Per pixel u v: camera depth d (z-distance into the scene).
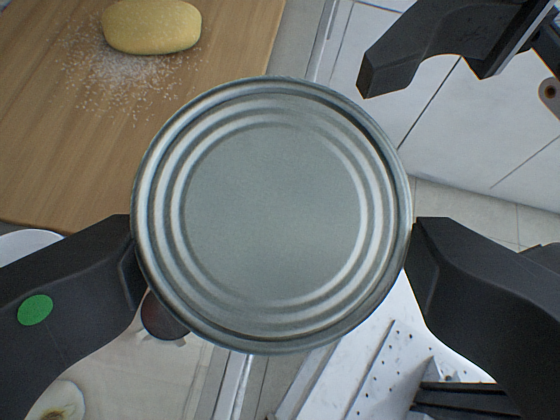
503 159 1.225
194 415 0.321
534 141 1.123
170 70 0.456
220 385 0.336
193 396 0.327
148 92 0.438
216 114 0.096
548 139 1.104
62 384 0.291
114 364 0.330
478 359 0.080
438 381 0.654
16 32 0.452
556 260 0.108
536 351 0.067
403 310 0.780
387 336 0.744
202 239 0.092
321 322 0.092
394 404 0.693
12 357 0.068
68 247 0.083
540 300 0.067
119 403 0.318
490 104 1.036
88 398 0.317
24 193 0.368
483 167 1.283
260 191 0.094
